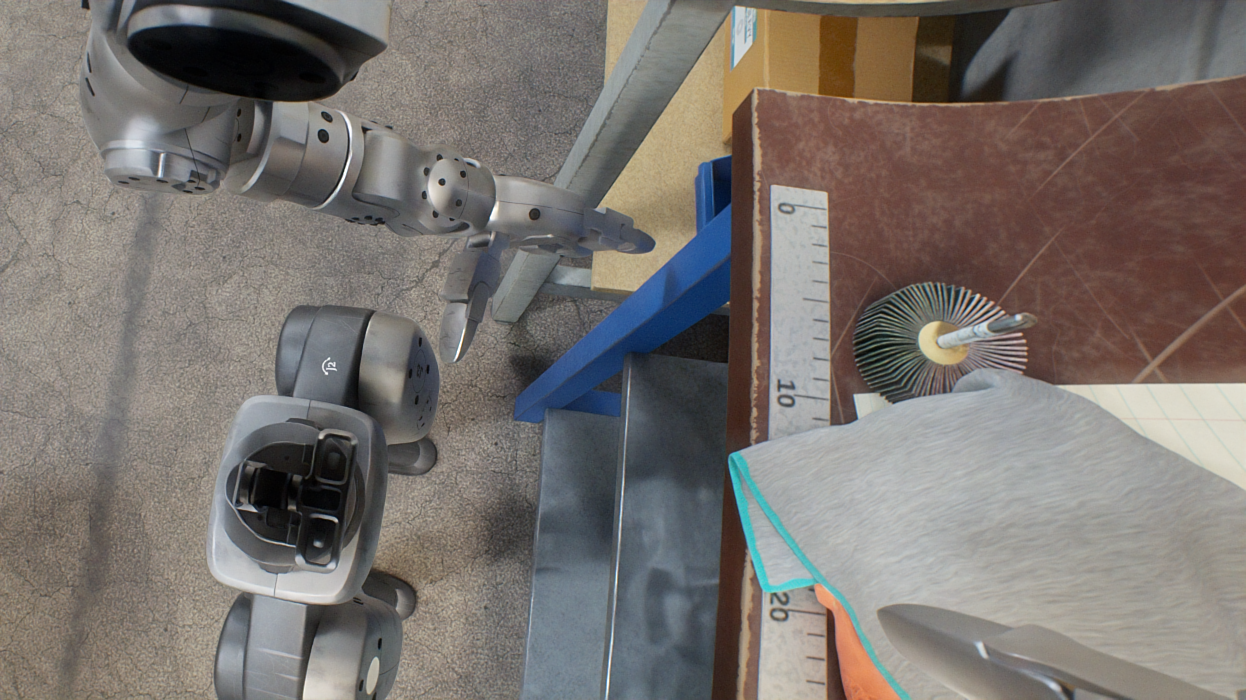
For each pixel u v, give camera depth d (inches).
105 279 52.91
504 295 45.45
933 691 12.11
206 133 14.09
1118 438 12.38
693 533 27.62
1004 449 12.44
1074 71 39.30
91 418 50.66
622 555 27.57
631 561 27.51
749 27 41.10
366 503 19.03
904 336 13.23
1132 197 14.40
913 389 12.99
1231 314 13.87
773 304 14.19
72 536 48.92
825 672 12.66
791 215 14.57
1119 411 13.54
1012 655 7.81
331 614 21.29
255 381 50.71
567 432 42.71
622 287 41.66
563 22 55.89
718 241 20.17
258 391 50.54
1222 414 13.50
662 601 27.13
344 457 17.58
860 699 11.93
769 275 14.39
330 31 6.80
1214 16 36.20
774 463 13.34
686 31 20.63
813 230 14.48
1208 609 12.12
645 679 26.54
